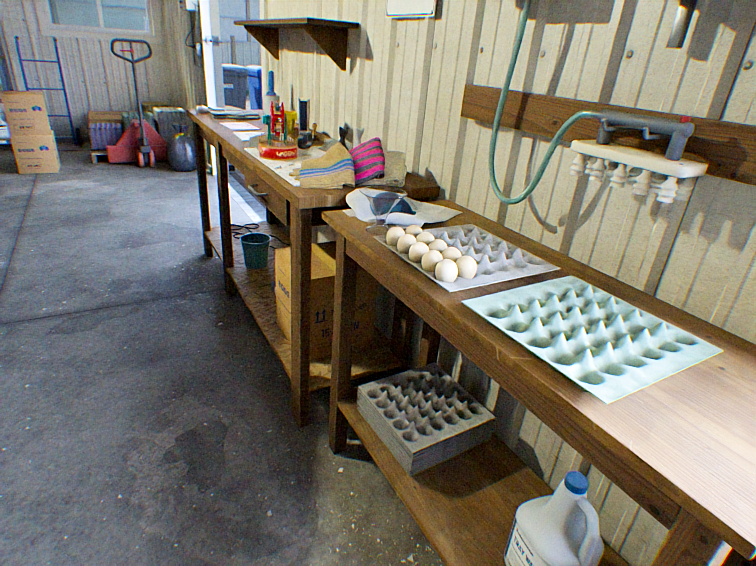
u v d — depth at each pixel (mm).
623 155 865
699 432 612
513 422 1421
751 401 679
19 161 4396
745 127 777
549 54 1135
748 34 788
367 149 1543
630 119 872
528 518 1007
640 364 713
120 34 5592
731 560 863
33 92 4403
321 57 2247
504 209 1336
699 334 844
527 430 1400
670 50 899
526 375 711
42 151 4443
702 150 838
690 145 854
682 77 886
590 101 1031
